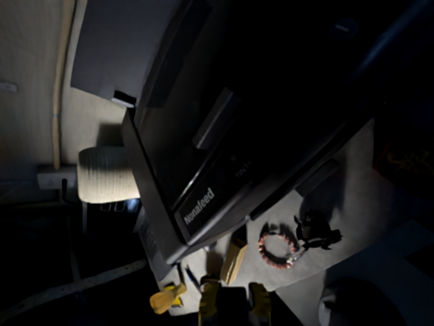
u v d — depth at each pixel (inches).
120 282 32.70
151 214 7.97
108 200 11.43
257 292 6.22
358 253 11.49
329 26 2.48
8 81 9.41
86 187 9.68
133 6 7.36
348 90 2.54
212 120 4.09
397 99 5.58
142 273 71.12
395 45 2.13
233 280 12.04
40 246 26.47
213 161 4.84
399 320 8.11
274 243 10.04
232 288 4.44
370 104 5.23
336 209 7.62
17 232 20.35
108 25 7.65
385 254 9.98
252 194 4.43
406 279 8.87
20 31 8.19
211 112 4.11
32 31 8.44
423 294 8.35
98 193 10.28
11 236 19.28
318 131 3.32
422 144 3.42
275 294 37.80
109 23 7.59
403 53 2.96
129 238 29.40
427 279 8.25
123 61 9.37
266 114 3.59
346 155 7.34
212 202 4.82
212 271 14.13
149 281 70.10
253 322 3.93
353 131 5.63
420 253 19.15
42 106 12.40
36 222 21.70
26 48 8.82
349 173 7.24
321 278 13.47
